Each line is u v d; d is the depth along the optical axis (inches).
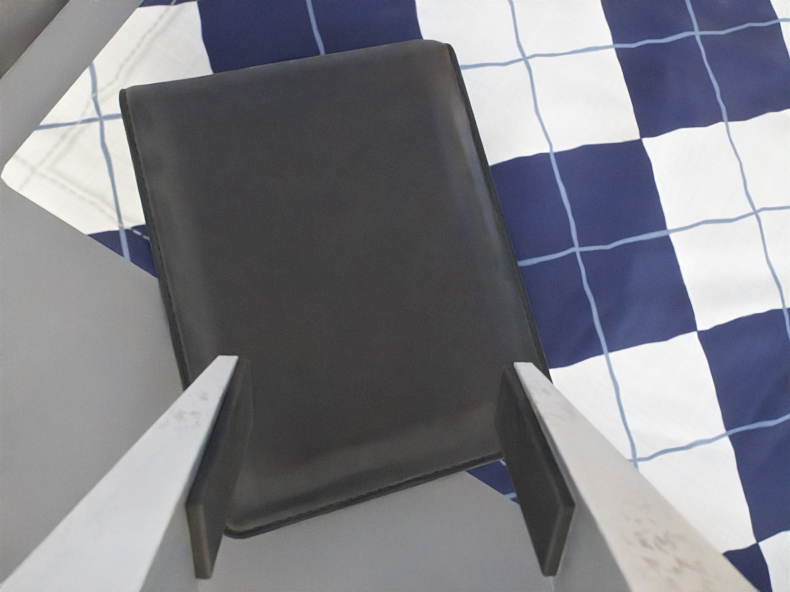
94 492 2.49
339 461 5.14
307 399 5.14
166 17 6.28
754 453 6.60
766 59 7.44
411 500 5.97
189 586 2.71
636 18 7.23
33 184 5.81
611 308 6.60
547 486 2.91
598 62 7.05
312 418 5.13
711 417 6.58
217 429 3.05
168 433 2.90
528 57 6.92
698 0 7.42
